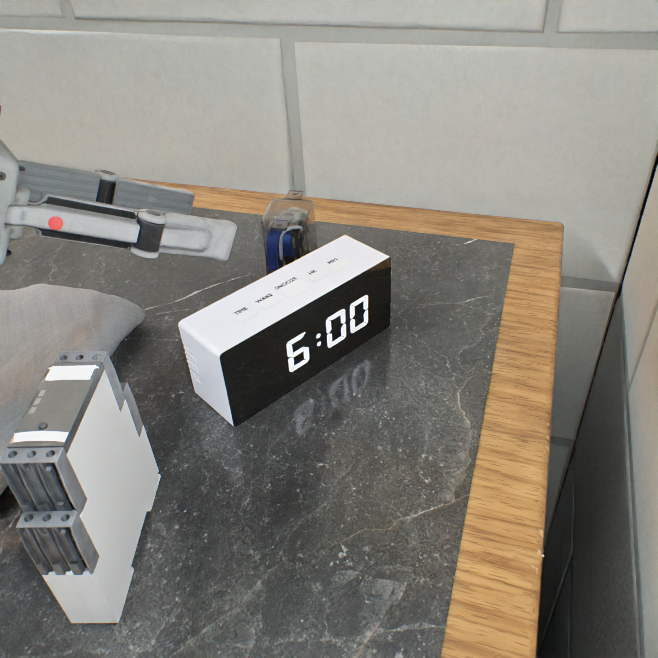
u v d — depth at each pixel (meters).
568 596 0.622
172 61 0.613
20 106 0.703
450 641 0.281
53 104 0.687
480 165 0.582
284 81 0.592
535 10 0.492
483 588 0.300
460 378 0.412
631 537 0.413
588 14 0.482
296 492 0.348
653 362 0.428
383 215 0.590
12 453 0.245
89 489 0.267
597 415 0.621
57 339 0.438
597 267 0.608
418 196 0.621
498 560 0.311
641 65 0.493
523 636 0.281
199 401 0.408
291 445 0.375
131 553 0.313
